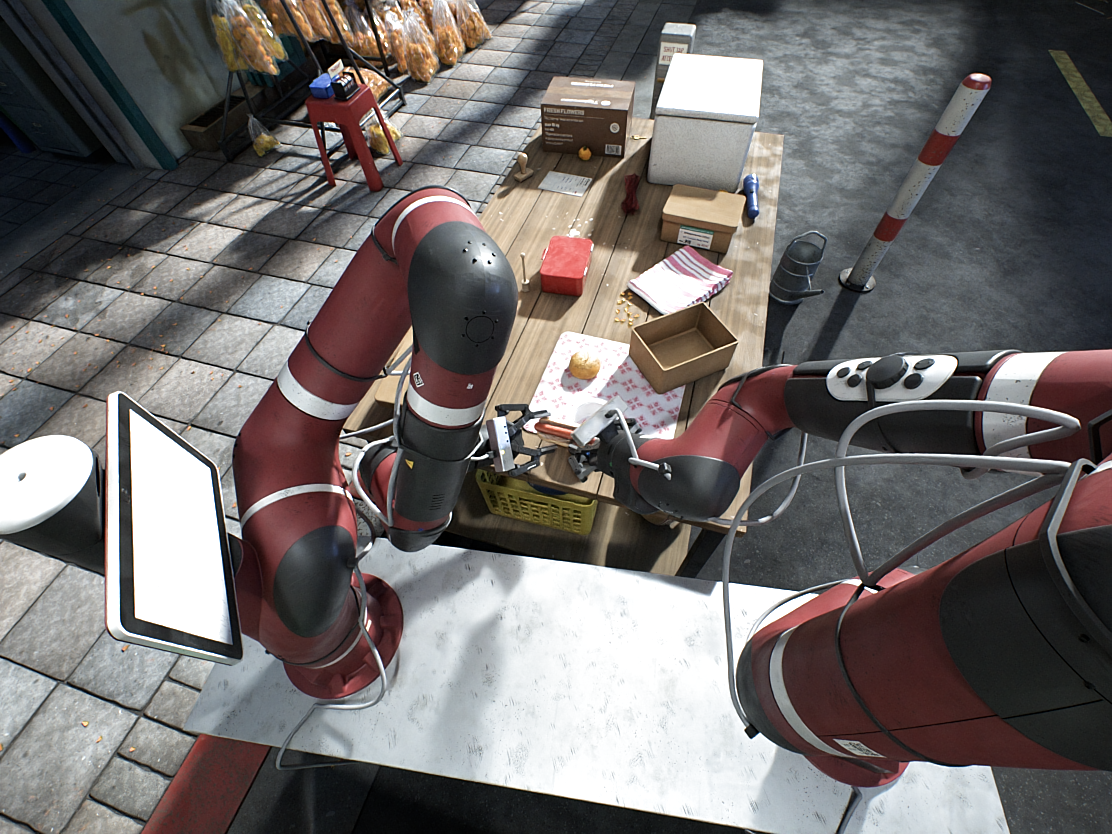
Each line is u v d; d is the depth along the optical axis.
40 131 3.034
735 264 1.299
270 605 0.583
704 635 0.853
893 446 0.412
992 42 3.937
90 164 3.177
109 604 0.358
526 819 1.269
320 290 2.444
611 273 1.289
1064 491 0.217
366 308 0.583
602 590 0.900
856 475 1.801
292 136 3.328
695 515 0.552
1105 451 0.277
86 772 1.348
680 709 0.792
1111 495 0.202
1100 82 3.507
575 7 4.598
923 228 2.611
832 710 0.345
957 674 0.243
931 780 0.733
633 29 4.254
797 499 1.753
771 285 2.327
